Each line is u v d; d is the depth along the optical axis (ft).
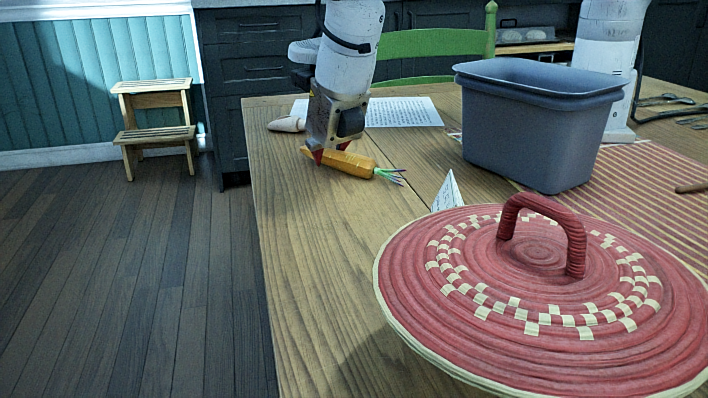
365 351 1.318
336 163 2.380
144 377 4.521
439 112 3.290
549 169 2.046
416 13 7.583
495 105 2.191
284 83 7.560
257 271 6.014
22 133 8.906
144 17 8.592
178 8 8.644
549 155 2.023
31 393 4.378
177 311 5.360
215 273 5.993
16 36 8.273
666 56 8.962
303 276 1.632
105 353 4.807
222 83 7.349
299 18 7.243
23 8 8.108
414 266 1.090
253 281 5.830
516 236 1.147
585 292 0.956
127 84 8.637
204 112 9.492
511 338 0.877
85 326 5.168
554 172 2.041
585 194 2.124
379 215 2.005
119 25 8.554
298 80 2.327
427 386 1.207
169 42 8.846
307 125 2.318
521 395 0.802
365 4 1.863
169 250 6.486
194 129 8.649
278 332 1.391
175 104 9.111
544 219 1.219
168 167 9.076
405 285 1.045
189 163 8.580
